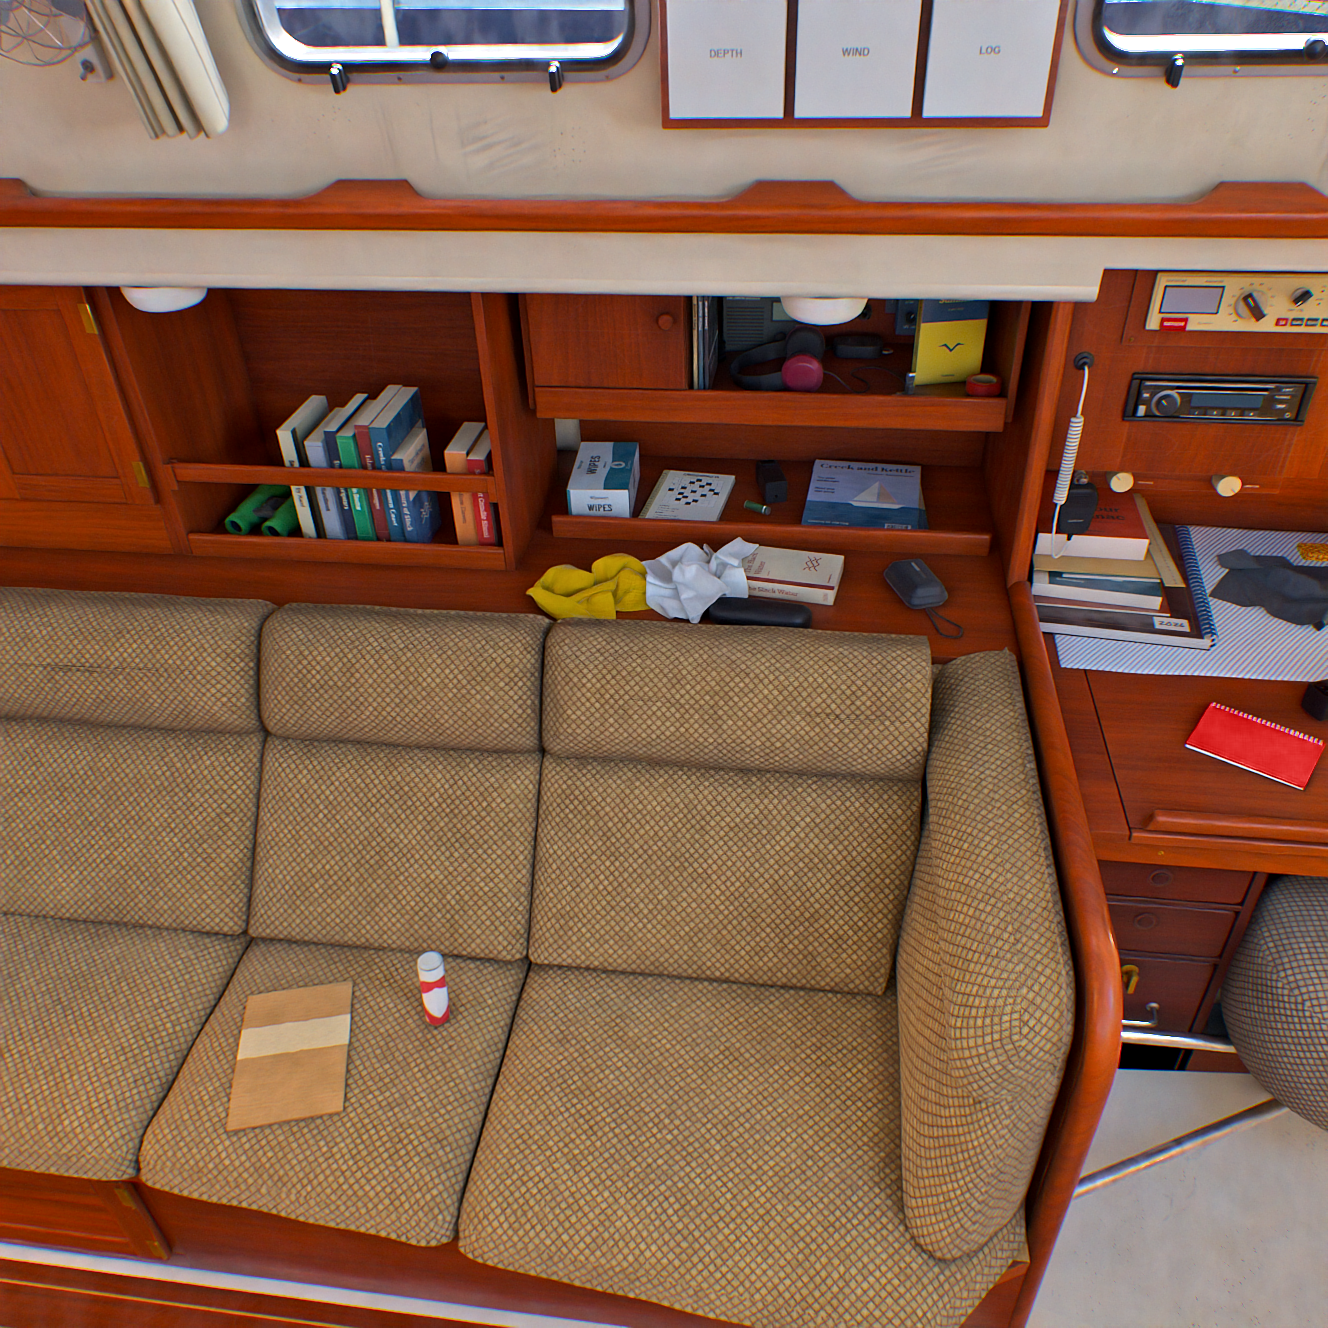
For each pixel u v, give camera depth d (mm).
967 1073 1166
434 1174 1370
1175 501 1979
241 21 1227
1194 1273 1581
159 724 1708
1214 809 1414
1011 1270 1341
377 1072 1483
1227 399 1578
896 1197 1322
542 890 1626
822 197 1259
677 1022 1530
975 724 1501
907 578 1739
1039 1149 1266
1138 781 1460
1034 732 1498
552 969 1619
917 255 1333
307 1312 1633
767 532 1891
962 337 1779
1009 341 1707
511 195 1342
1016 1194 1270
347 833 1655
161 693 1665
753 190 1275
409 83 1255
